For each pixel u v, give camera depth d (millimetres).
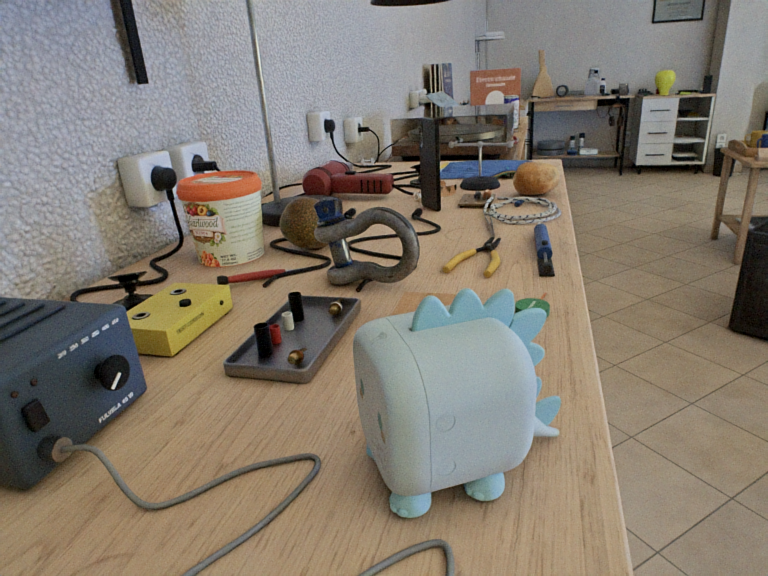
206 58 937
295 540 292
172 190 782
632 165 5450
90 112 699
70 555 291
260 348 477
